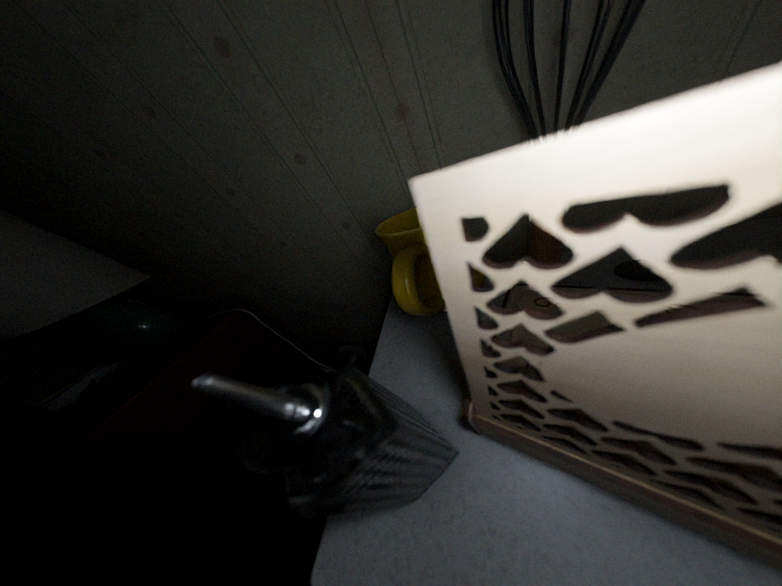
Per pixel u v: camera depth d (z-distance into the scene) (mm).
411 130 211
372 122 210
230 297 521
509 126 199
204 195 302
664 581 83
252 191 287
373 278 394
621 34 96
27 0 177
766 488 54
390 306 301
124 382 368
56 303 294
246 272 432
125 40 188
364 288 421
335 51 176
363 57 177
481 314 232
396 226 234
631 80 167
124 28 182
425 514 118
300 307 513
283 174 263
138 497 880
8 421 907
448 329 229
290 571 581
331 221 308
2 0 179
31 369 530
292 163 251
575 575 89
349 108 204
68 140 266
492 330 64
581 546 95
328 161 244
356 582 106
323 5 159
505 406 95
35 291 282
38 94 230
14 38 197
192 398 409
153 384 341
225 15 169
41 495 821
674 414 52
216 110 220
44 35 193
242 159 256
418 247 167
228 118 224
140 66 201
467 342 75
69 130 256
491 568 97
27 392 463
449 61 172
